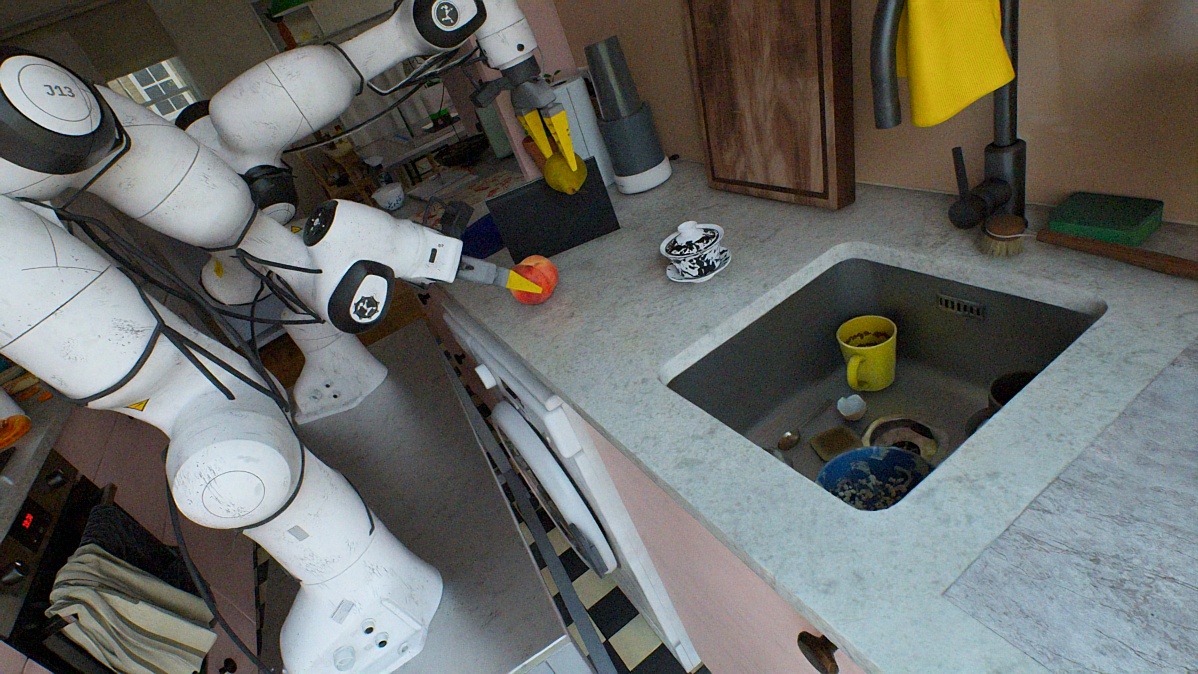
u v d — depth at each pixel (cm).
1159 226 71.9
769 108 103.8
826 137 96.1
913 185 98.8
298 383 133.6
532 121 112.1
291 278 87.9
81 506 144.6
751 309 88.2
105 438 174.1
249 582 203.0
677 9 122.3
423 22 90.9
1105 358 59.1
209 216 67.2
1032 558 46.3
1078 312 69.8
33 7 493.7
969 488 52.9
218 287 116.5
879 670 44.0
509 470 185.9
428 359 139.4
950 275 81.3
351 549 70.7
